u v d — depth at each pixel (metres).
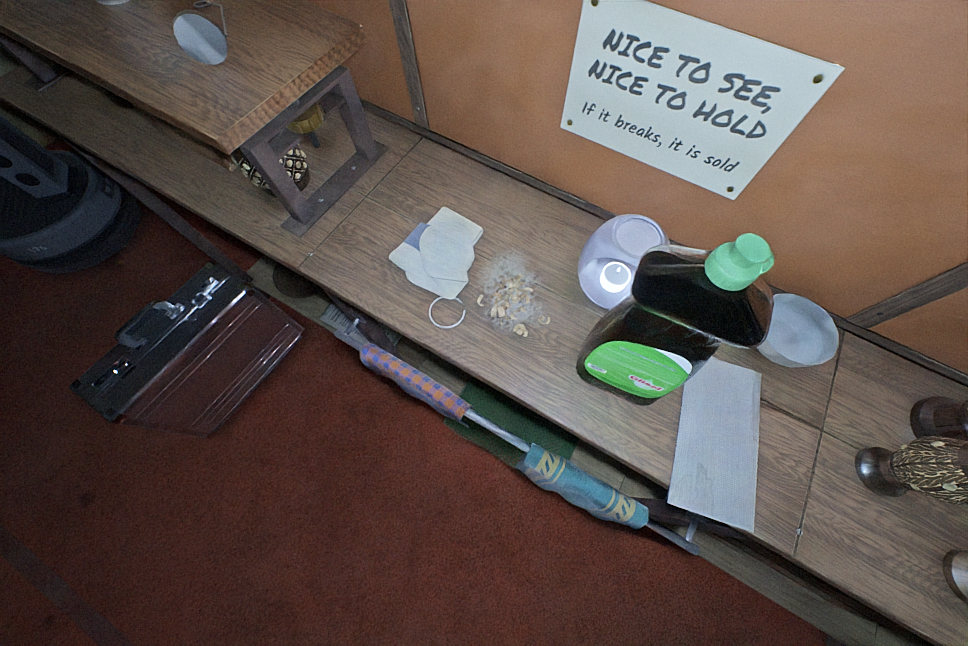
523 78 0.452
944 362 0.469
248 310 1.053
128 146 0.600
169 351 0.937
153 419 0.965
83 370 1.263
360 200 0.569
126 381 0.904
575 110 0.449
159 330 0.959
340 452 1.180
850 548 0.398
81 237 1.296
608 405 0.453
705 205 0.463
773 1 0.290
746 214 0.445
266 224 0.546
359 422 1.218
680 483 0.414
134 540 1.070
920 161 0.322
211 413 1.126
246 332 1.088
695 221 0.490
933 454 0.356
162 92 0.393
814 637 1.021
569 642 1.003
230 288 1.012
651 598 1.047
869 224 0.384
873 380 0.475
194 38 0.387
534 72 0.438
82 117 0.623
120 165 0.584
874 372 0.479
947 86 0.279
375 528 1.098
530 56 0.425
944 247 0.366
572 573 1.066
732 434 0.441
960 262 0.369
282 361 1.293
